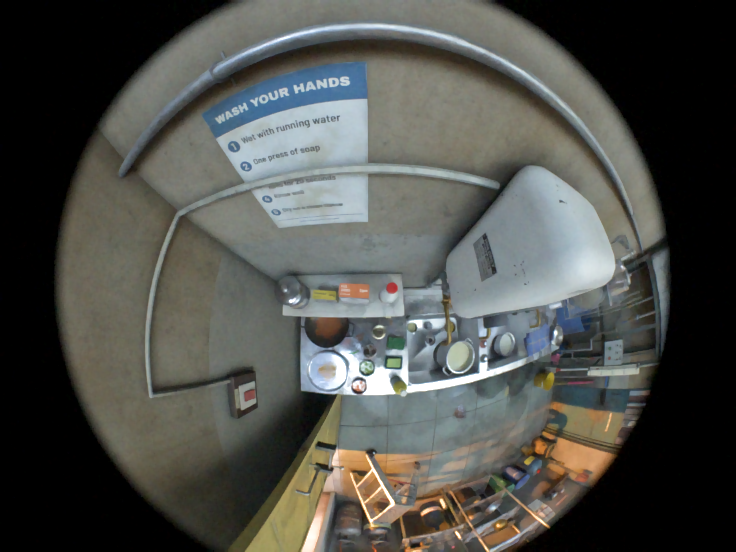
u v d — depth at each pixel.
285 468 0.489
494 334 1.167
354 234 0.409
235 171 0.192
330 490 1.108
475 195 0.255
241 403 0.367
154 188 0.139
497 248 0.226
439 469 1.173
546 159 0.124
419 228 0.379
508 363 0.847
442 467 1.180
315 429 0.612
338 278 0.672
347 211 0.323
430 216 0.333
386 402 1.540
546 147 0.105
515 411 1.315
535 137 0.102
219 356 0.364
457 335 1.185
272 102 0.107
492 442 1.209
